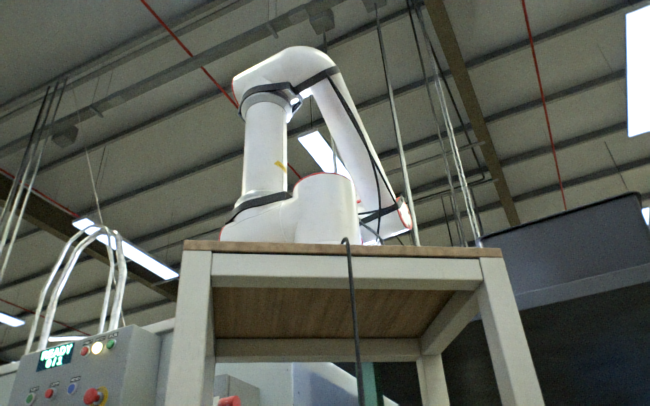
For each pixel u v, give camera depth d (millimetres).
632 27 6360
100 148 10187
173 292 14116
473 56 8891
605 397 1860
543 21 8399
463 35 8528
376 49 8654
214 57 7288
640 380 1706
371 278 706
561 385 1699
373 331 954
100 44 8261
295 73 1168
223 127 9918
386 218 1206
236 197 11734
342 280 705
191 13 7107
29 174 10562
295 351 939
